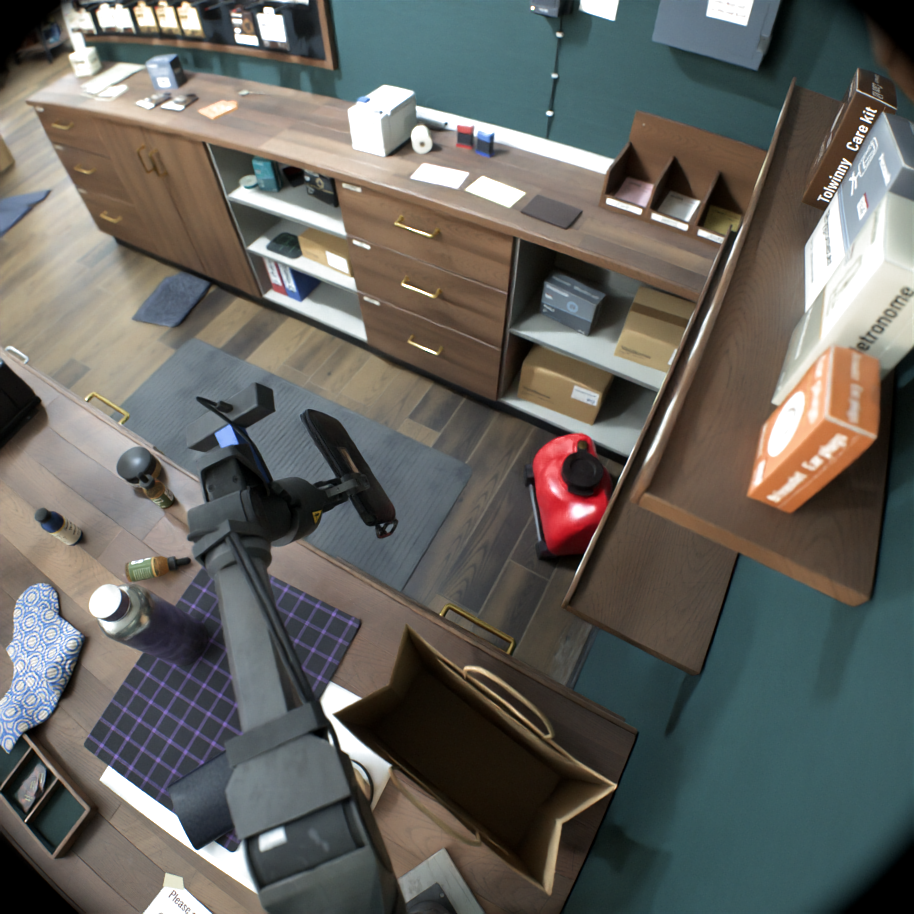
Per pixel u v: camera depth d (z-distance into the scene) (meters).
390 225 1.599
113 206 2.379
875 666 0.292
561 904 0.589
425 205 1.453
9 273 2.681
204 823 0.613
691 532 0.674
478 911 0.579
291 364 2.288
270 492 0.576
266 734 0.347
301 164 1.559
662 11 1.068
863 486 0.370
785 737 0.351
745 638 0.515
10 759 0.650
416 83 1.595
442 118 1.624
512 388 2.070
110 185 2.240
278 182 1.898
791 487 0.337
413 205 1.491
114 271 2.648
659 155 1.394
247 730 0.353
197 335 2.385
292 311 2.395
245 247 2.126
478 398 2.172
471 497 1.947
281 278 2.263
